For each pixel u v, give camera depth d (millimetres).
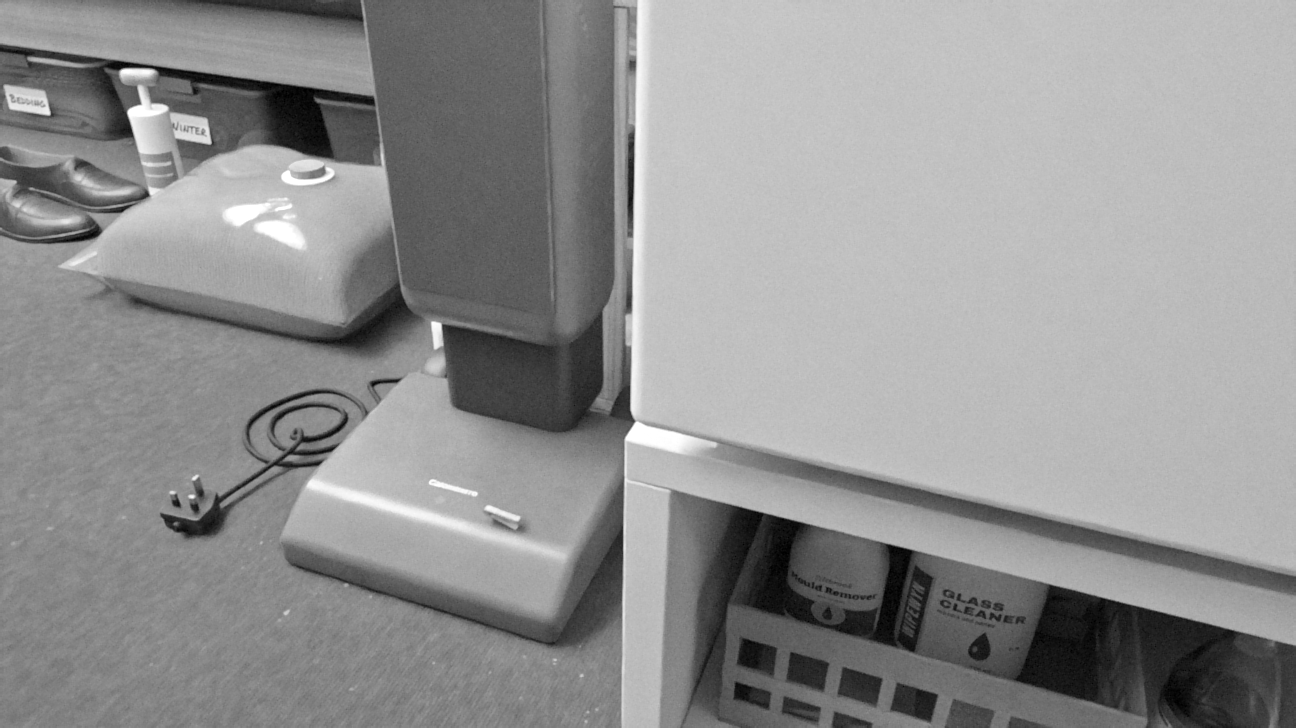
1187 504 421
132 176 1818
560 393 974
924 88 373
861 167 397
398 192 865
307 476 1062
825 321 438
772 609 847
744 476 532
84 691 810
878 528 517
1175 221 365
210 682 821
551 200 820
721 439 494
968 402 433
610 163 883
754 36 385
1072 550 482
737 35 387
